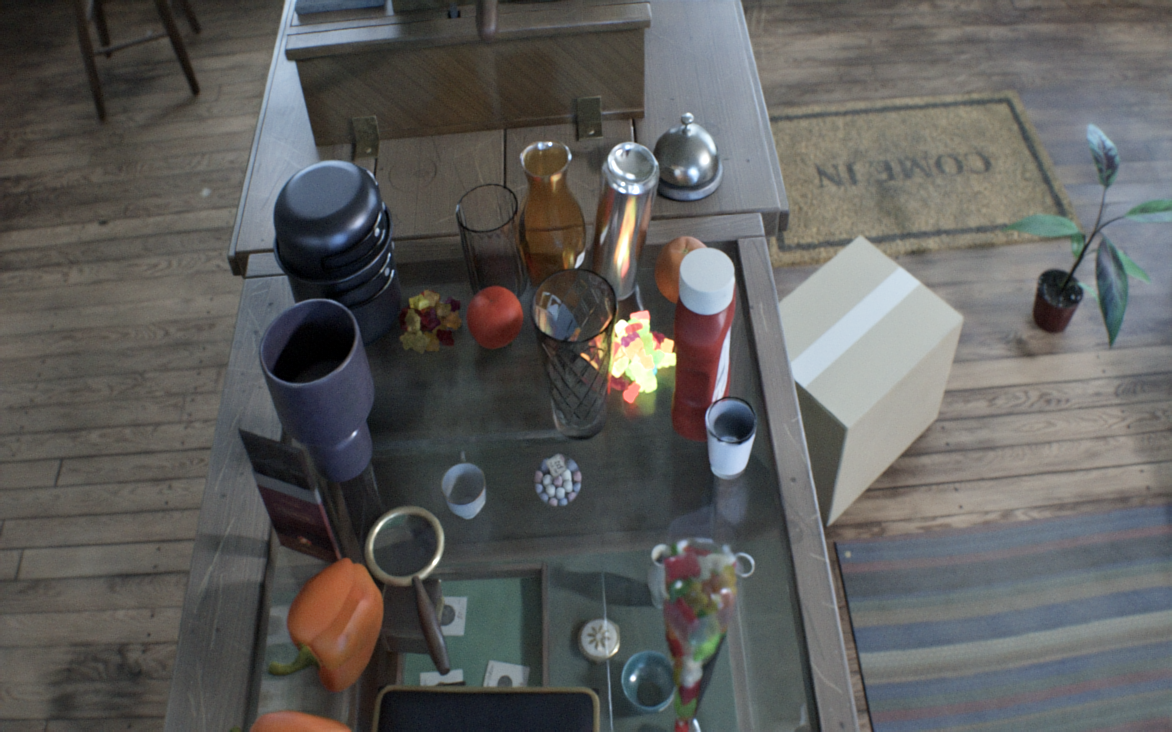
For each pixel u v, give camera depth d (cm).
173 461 223.5
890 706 183.3
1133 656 184.8
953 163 262.5
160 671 195.2
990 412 219.0
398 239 123.0
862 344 196.1
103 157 284.9
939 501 207.4
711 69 137.8
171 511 216.1
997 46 291.4
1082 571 195.7
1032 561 197.7
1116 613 190.1
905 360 193.4
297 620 87.0
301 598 88.0
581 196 125.1
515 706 88.0
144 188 276.0
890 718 182.0
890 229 250.0
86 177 280.5
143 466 223.2
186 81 302.5
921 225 250.2
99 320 249.0
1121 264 210.0
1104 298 209.5
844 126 272.4
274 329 97.1
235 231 125.9
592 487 156.0
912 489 209.4
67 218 271.3
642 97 130.6
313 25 125.5
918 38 294.9
